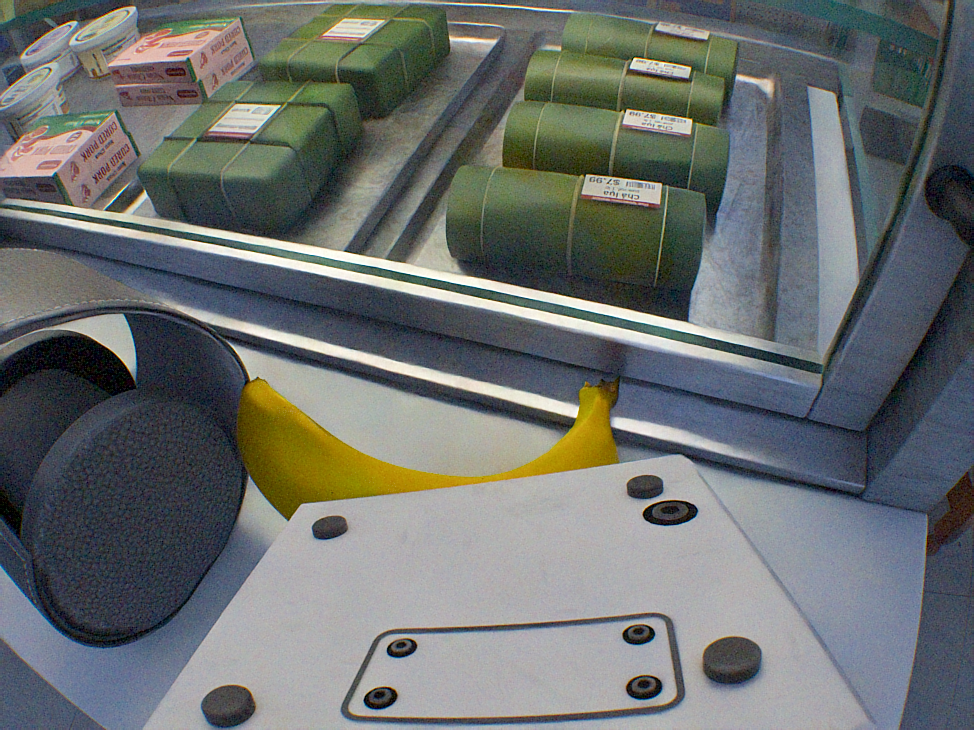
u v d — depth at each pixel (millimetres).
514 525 98
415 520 105
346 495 215
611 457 251
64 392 206
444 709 58
